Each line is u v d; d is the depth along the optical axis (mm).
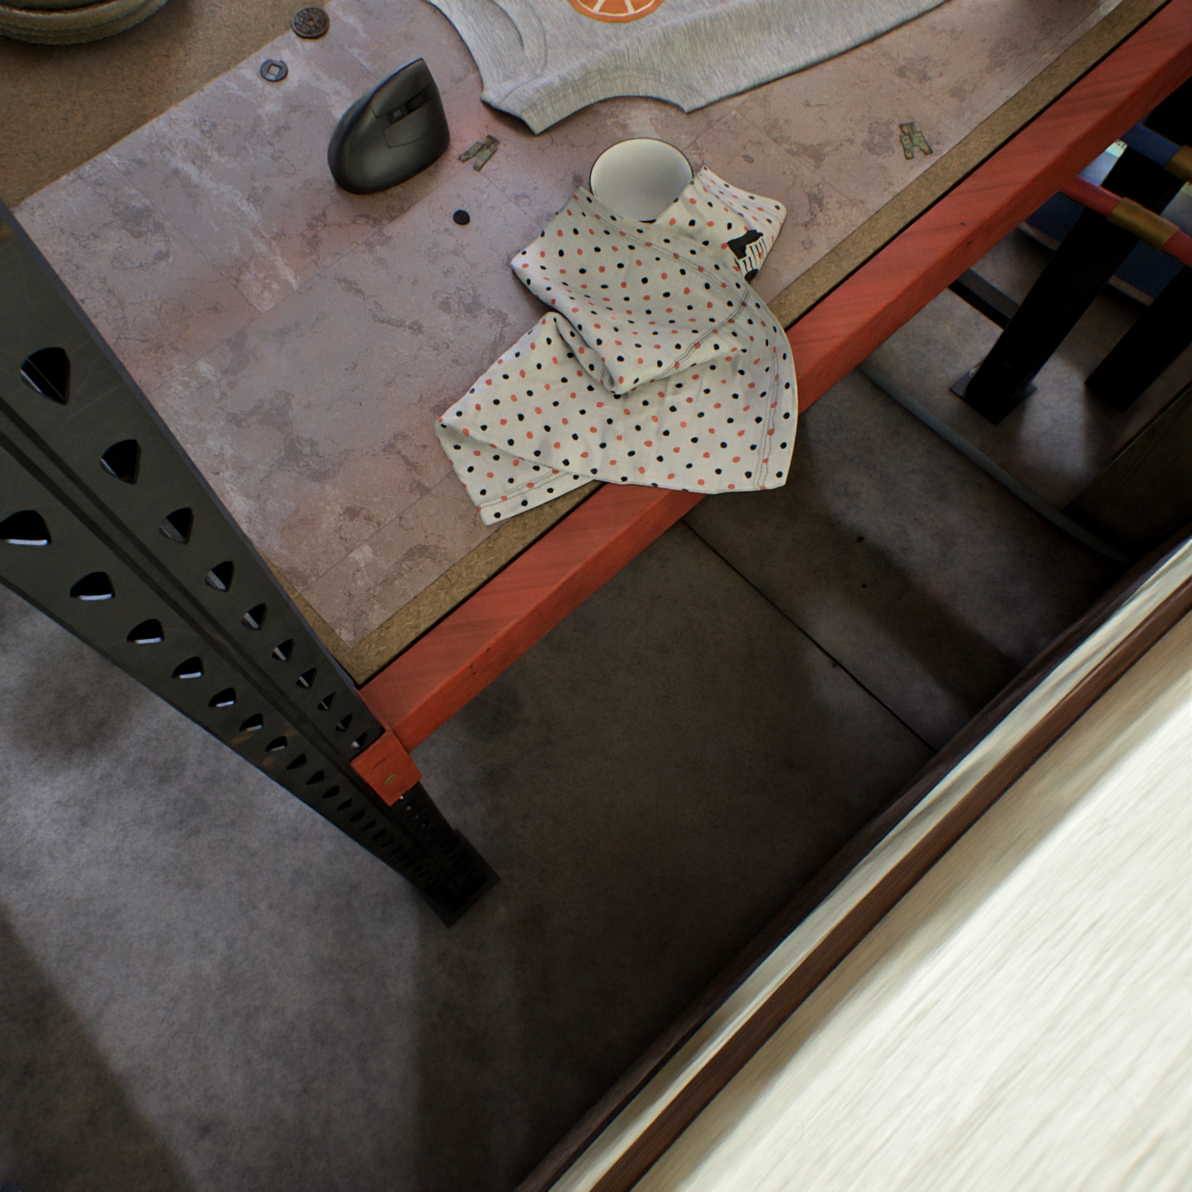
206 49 1010
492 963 1635
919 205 931
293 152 967
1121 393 1919
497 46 1002
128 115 984
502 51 1000
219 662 510
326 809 801
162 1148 1563
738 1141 607
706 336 865
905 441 1938
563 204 942
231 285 918
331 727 681
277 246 932
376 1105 1572
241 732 588
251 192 952
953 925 610
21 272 283
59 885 1695
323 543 831
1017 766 882
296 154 966
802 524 1885
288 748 655
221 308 910
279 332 901
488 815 1715
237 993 1631
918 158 948
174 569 427
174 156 967
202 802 1734
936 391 1973
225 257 929
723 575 1854
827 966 813
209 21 1021
